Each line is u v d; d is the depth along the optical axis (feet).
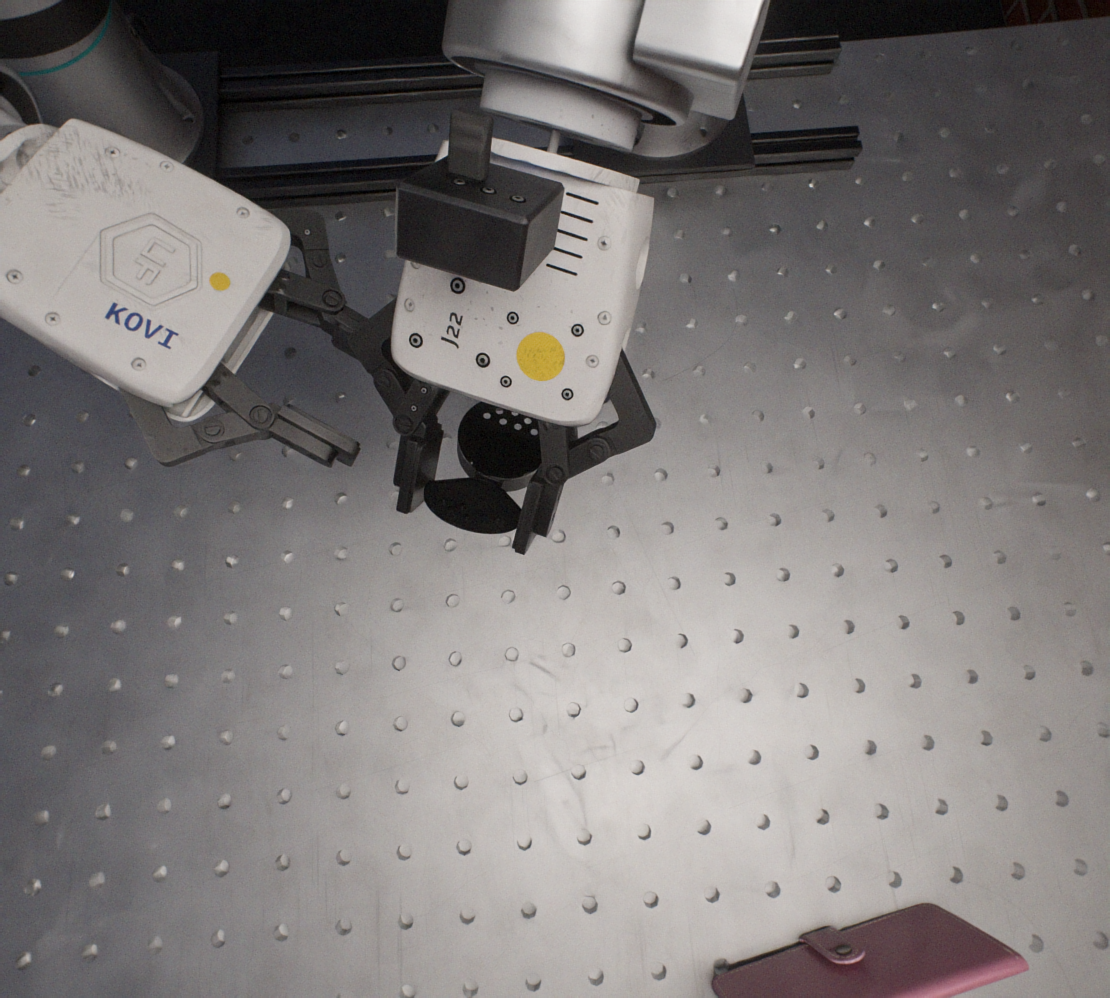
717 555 2.049
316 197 2.308
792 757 1.909
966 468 2.116
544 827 1.865
